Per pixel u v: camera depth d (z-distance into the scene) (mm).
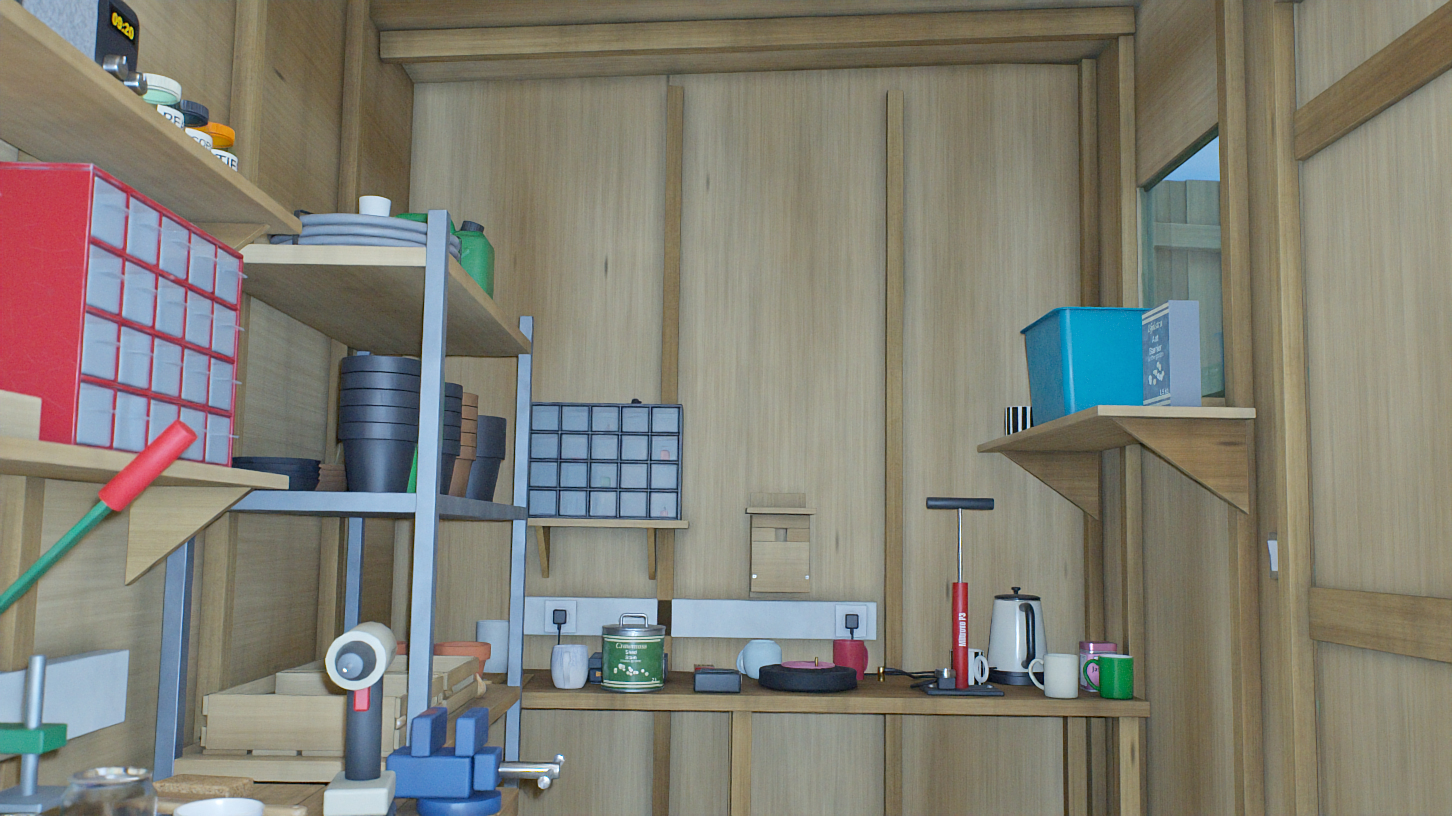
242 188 1516
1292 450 2087
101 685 1564
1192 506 2580
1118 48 2994
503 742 3132
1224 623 2410
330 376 2609
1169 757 2683
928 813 3129
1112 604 3078
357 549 2629
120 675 1614
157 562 1640
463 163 3281
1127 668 2699
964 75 3325
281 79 2293
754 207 3280
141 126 1278
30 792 994
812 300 3257
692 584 3178
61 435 1188
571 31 2955
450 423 2155
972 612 3181
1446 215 1708
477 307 2124
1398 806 1801
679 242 3228
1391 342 1841
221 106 2017
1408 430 1792
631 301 3250
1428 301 1747
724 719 3145
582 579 3176
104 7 1298
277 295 2044
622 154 3290
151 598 1795
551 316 3243
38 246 1206
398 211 3160
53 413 1190
